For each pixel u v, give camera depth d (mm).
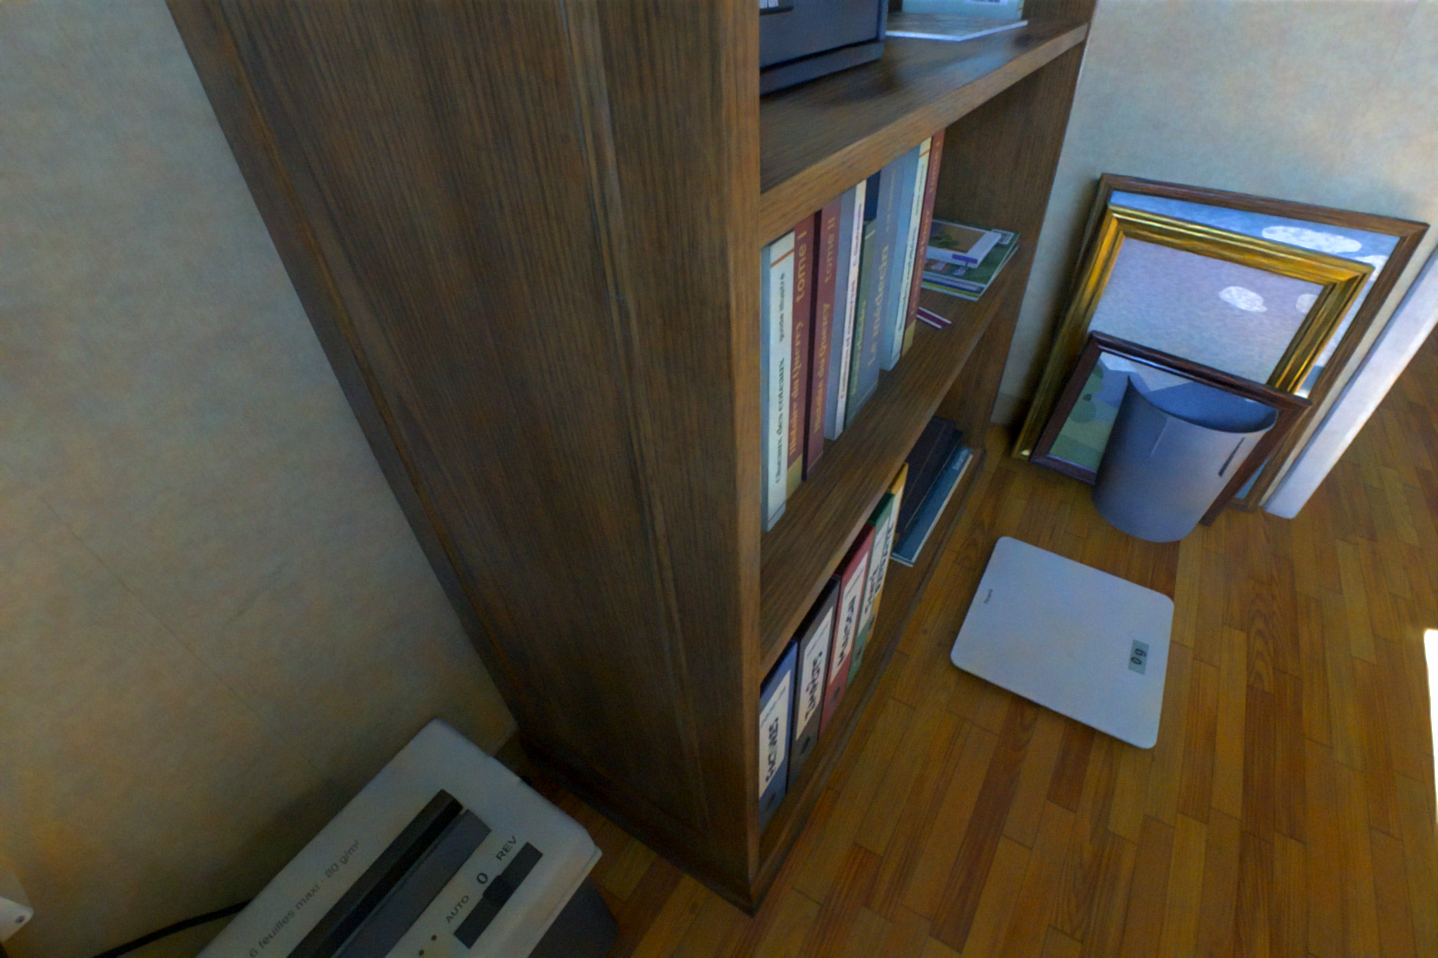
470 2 191
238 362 398
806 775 743
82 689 372
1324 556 1064
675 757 516
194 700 440
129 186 316
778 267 356
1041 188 870
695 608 344
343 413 478
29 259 290
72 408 327
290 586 484
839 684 753
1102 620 960
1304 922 654
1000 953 659
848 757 842
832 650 639
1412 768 774
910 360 670
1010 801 786
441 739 543
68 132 286
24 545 325
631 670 451
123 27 289
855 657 785
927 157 532
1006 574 1038
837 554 474
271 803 527
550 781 826
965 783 807
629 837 771
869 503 512
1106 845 737
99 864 409
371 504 527
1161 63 872
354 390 434
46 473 325
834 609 584
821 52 386
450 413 369
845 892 716
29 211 284
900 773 822
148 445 367
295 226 336
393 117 244
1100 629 948
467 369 328
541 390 301
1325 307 891
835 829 772
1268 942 643
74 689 368
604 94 186
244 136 318
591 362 268
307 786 556
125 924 437
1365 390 950
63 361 316
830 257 417
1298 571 1041
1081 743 838
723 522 284
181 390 374
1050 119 813
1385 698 853
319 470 476
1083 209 1051
